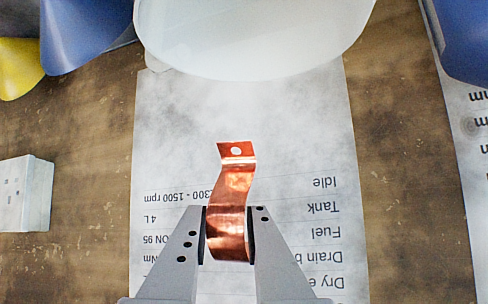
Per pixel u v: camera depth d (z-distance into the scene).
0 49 0.329
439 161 0.216
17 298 0.354
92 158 0.348
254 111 0.282
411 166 0.223
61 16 0.262
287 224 0.249
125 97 0.348
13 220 0.327
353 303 0.217
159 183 0.304
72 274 0.325
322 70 0.265
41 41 0.279
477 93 0.213
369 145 0.238
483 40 0.135
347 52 0.260
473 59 0.146
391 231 0.219
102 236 0.319
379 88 0.244
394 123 0.234
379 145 0.235
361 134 0.242
